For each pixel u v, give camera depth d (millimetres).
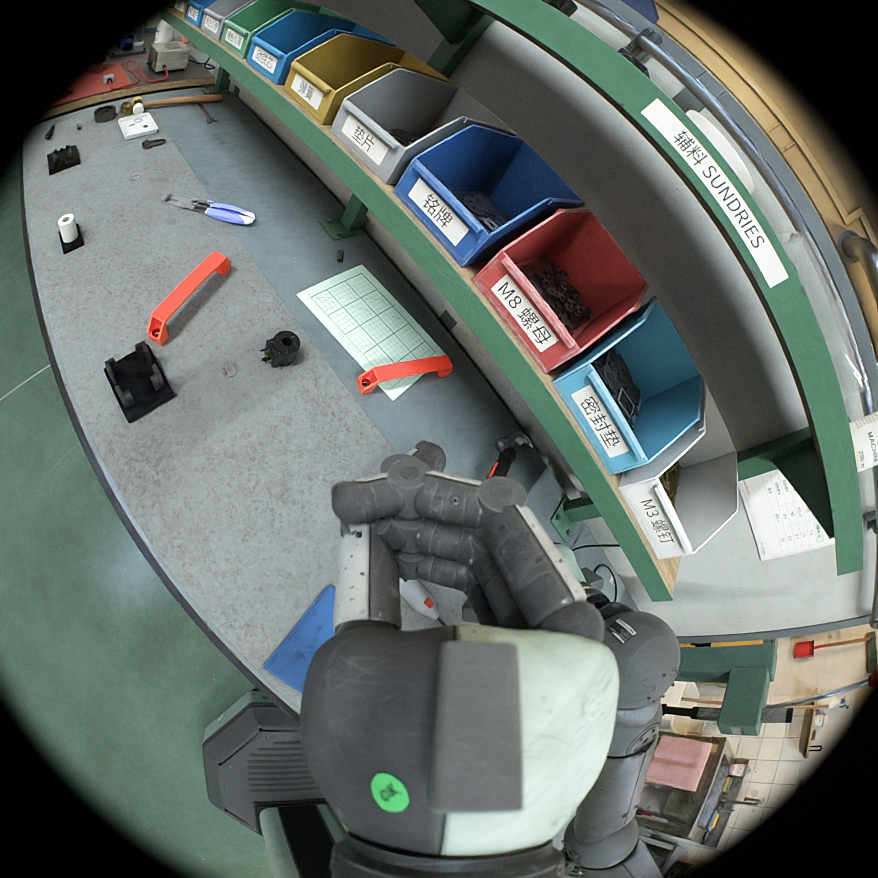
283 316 551
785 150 1179
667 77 250
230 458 440
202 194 526
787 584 499
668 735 1290
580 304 436
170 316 406
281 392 511
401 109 359
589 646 70
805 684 1052
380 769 51
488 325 354
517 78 341
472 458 667
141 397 379
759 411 394
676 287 401
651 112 149
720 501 369
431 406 657
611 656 71
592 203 409
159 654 780
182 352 440
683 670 558
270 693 360
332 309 607
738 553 571
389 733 56
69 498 764
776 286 161
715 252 336
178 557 361
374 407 592
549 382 365
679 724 1528
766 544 509
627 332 317
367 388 569
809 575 450
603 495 373
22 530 621
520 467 728
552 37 145
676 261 380
